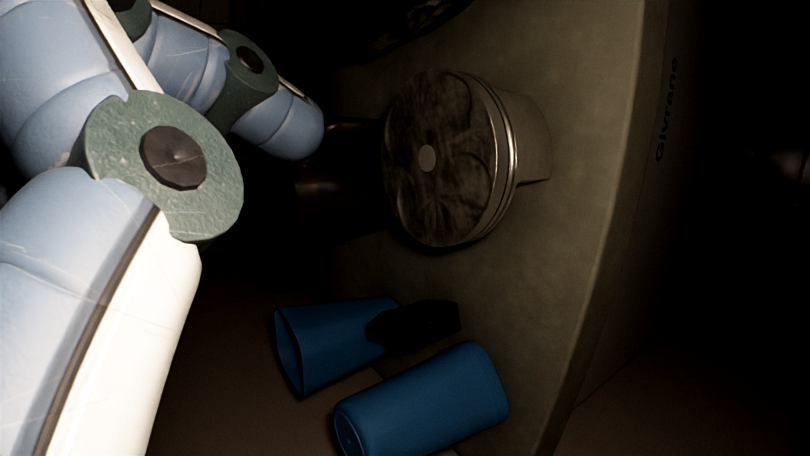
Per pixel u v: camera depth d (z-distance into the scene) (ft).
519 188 0.677
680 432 1.030
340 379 1.261
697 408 1.133
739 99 1.349
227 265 2.021
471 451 0.880
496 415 0.744
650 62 0.490
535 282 0.673
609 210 0.540
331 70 1.234
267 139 0.229
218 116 0.200
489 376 0.766
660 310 1.311
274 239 1.379
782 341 1.533
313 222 0.824
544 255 0.650
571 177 0.586
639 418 1.112
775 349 1.466
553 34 0.565
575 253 0.598
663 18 0.486
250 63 0.197
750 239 2.351
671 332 1.654
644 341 1.304
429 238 0.678
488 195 0.558
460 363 0.765
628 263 0.872
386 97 0.985
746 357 1.420
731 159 1.509
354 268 1.268
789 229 2.093
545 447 0.742
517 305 0.714
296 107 0.230
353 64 1.107
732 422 1.042
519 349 0.721
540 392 0.686
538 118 0.599
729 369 1.343
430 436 0.663
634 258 0.892
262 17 1.123
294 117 0.230
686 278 1.483
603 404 1.189
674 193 0.970
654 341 1.578
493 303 0.767
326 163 0.822
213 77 0.175
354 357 0.926
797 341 1.522
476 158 0.564
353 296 1.305
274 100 0.215
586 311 0.598
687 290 1.604
